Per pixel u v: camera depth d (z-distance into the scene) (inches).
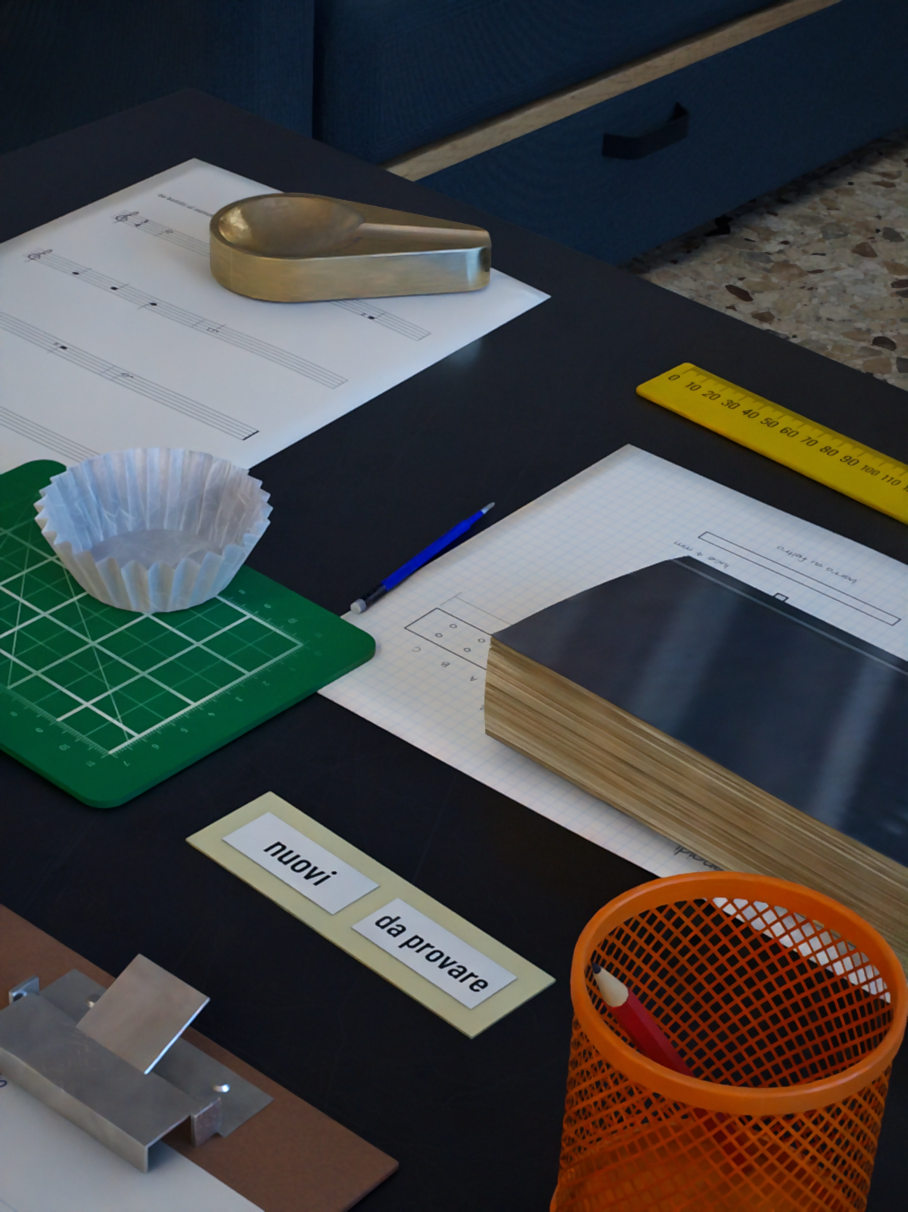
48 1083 28.74
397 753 34.75
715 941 31.91
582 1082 27.46
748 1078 28.32
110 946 31.36
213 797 33.81
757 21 111.40
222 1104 29.06
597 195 107.57
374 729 35.16
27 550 38.16
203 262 46.24
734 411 42.47
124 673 35.74
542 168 103.98
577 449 41.49
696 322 45.22
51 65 96.31
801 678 33.68
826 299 113.34
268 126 51.22
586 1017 25.08
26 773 34.05
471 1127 29.15
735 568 38.80
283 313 44.67
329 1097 29.44
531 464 41.04
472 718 35.44
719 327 45.10
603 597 34.92
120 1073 28.86
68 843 32.91
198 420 41.69
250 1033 30.23
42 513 36.95
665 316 45.35
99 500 38.41
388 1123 29.14
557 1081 29.80
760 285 114.17
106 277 45.55
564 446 41.55
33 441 40.94
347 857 32.86
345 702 35.60
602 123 105.80
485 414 42.28
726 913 32.35
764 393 43.25
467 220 48.14
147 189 48.62
